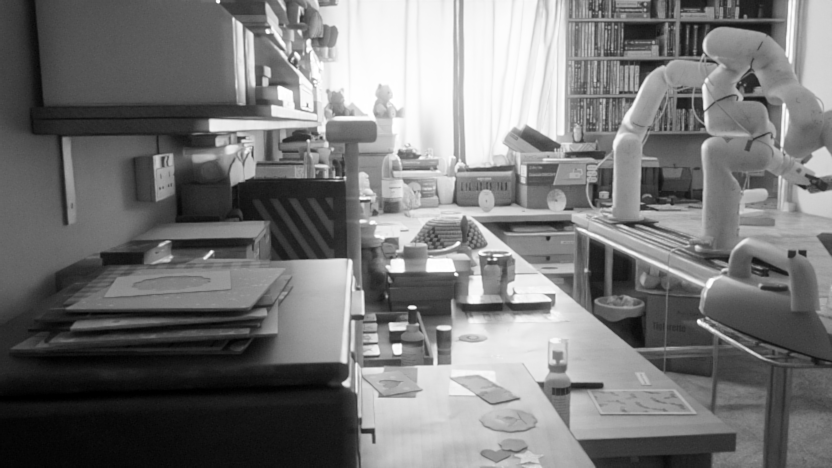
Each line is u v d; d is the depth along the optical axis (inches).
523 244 146.08
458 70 174.56
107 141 47.79
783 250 43.45
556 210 151.57
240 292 24.12
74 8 36.29
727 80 80.77
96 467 20.28
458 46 163.70
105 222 47.07
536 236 146.01
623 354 56.42
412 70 161.51
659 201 158.53
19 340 23.10
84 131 36.81
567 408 42.08
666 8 164.12
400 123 165.66
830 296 48.35
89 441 20.16
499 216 147.62
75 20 36.37
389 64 163.85
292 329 24.00
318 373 20.51
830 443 108.67
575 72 164.70
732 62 80.56
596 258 176.67
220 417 20.37
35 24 37.41
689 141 174.93
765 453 67.17
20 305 35.06
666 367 140.37
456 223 103.78
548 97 165.71
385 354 56.42
